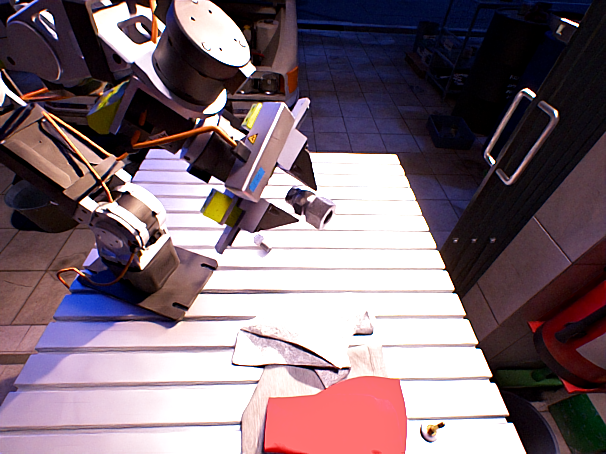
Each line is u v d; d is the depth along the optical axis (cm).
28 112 37.0
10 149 34.7
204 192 70.8
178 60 21.4
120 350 46.3
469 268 87.4
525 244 74.4
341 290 54.5
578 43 44.7
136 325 47.9
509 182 57.9
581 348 64.0
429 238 64.1
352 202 70.9
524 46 226.8
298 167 35.6
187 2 21.0
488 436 39.8
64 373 42.6
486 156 64.6
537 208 70.1
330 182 75.8
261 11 225.8
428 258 60.3
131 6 23.8
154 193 69.7
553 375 108.3
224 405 40.8
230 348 46.9
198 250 58.9
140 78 23.0
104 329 47.2
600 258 60.9
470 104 272.7
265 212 34.6
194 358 44.8
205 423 39.4
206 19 21.7
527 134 56.1
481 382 45.6
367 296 53.6
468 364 46.2
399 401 41.5
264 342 45.8
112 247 43.5
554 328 70.5
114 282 46.7
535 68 199.3
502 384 105.8
